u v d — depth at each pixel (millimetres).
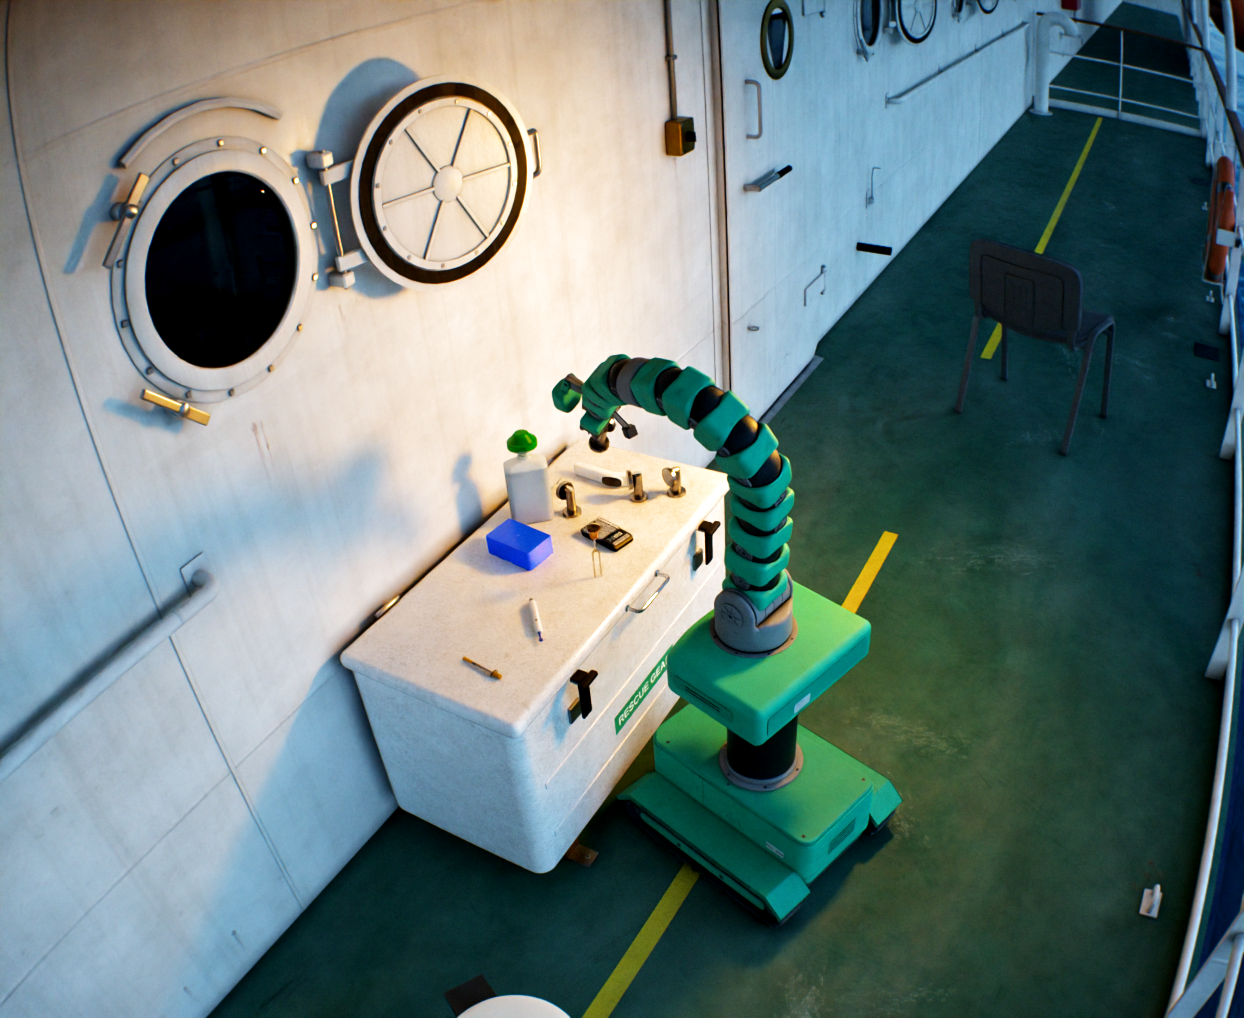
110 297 1474
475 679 2071
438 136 1913
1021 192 6627
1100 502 3458
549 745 2117
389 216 1908
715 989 2064
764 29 3242
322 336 1942
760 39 3251
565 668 2087
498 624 2212
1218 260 4270
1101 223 6064
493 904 2290
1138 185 6874
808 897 2246
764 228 3664
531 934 2215
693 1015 2013
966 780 2489
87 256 1410
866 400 4179
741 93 3223
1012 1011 1920
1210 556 3144
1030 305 3489
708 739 2371
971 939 2095
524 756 2043
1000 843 2309
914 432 3940
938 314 4880
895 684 2804
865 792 2200
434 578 2365
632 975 2108
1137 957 1969
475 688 2048
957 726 2648
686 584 2573
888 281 5268
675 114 2927
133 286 1495
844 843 2231
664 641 2536
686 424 1766
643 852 2396
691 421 1751
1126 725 2573
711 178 3275
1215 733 2495
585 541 2447
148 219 1482
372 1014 2041
